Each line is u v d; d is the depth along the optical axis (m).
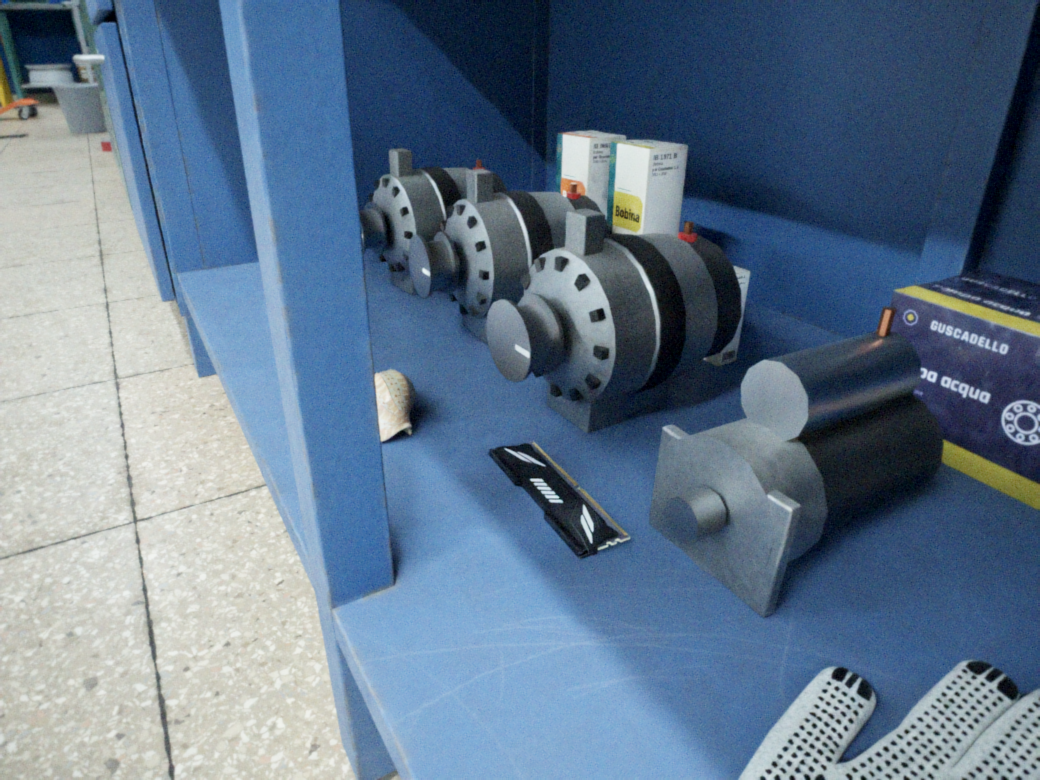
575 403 0.560
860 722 0.306
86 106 4.027
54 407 0.930
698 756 0.301
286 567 0.648
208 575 0.636
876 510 0.466
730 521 0.381
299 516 0.454
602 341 0.493
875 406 0.404
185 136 0.885
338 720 0.465
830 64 0.693
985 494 0.484
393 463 0.514
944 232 0.607
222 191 0.935
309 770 0.464
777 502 0.350
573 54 1.050
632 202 0.731
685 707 0.324
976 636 0.364
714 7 0.802
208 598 0.609
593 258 0.502
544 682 0.336
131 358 1.081
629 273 0.501
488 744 0.305
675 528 0.387
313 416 0.326
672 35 0.869
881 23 0.639
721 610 0.381
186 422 0.897
